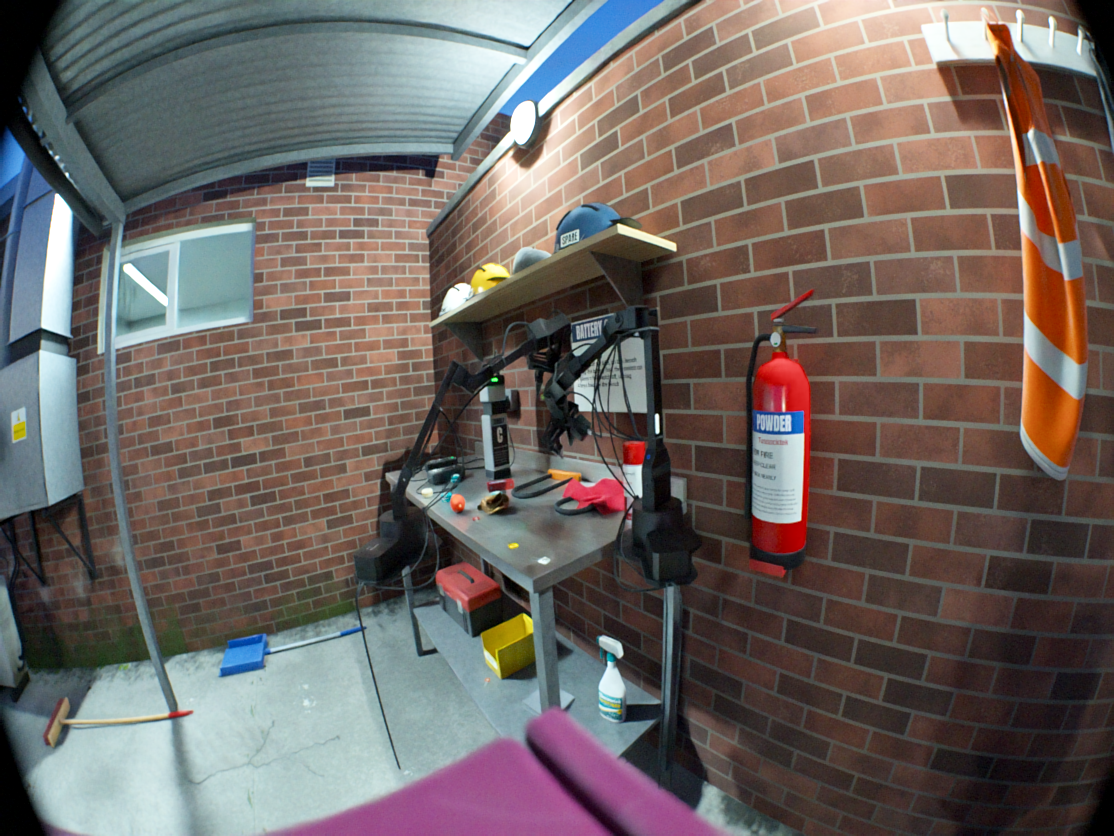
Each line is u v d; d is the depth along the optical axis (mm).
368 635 2199
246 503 1952
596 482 1473
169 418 1544
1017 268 352
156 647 1061
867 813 647
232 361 1860
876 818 619
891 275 626
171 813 564
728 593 1072
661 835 96
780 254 849
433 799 109
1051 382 273
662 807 106
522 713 1291
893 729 630
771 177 828
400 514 916
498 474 1676
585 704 1318
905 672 623
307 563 2245
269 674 1653
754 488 839
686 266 1084
